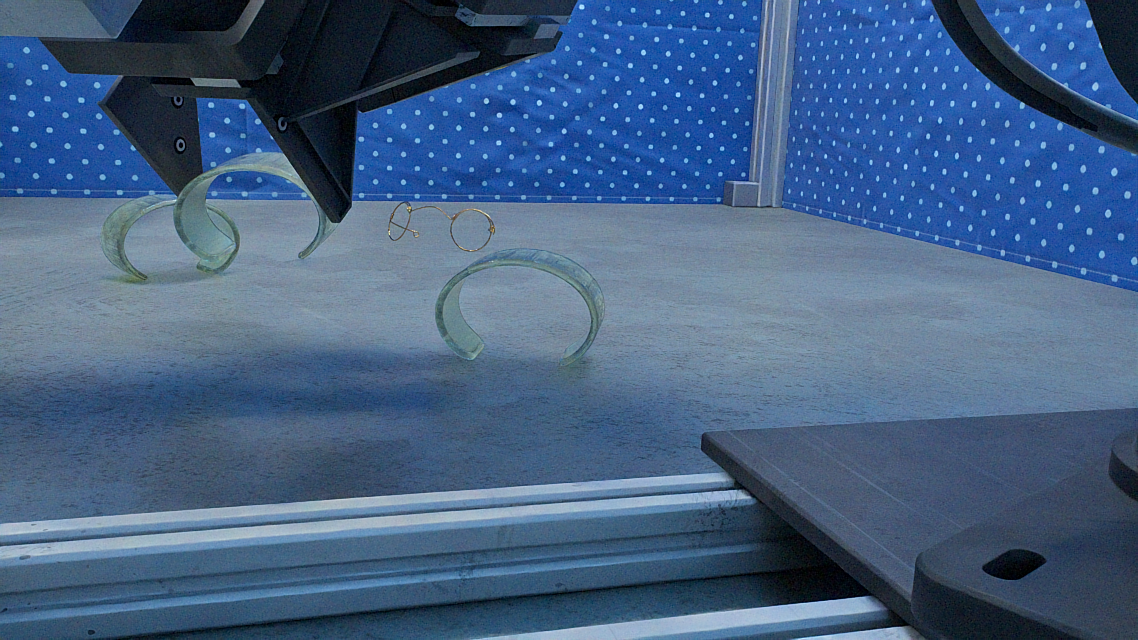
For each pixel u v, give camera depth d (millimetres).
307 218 907
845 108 1035
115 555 212
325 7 409
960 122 866
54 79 963
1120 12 196
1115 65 198
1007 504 239
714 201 1173
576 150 1116
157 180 1005
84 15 336
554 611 235
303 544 222
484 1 376
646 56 1115
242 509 234
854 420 387
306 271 650
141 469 311
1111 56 198
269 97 423
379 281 627
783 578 256
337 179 467
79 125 977
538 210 1043
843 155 1041
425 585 232
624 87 1116
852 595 249
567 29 1085
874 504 235
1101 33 198
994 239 829
